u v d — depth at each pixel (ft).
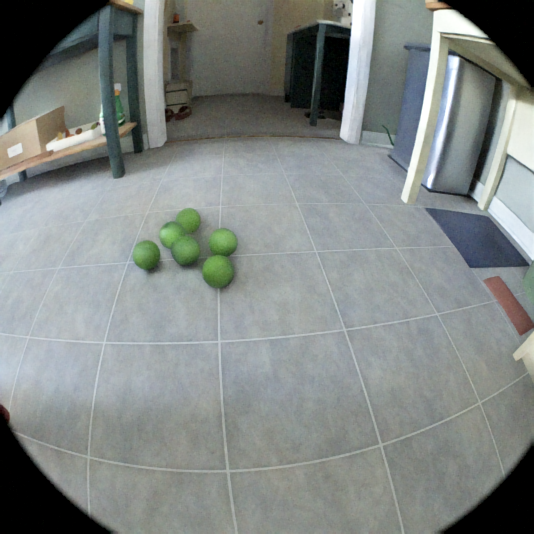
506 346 1.517
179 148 4.013
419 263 2.181
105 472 0.877
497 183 2.881
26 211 2.657
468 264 2.211
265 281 1.942
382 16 2.930
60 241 2.175
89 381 1.246
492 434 1.040
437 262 2.209
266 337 1.605
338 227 2.488
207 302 1.773
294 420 1.235
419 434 1.138
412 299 1.872
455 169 3.111
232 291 1.857
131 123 3.504
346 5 3.741
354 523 0.805
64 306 1.615
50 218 2.495
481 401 1.227
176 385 1.328
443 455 1.019
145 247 1.826
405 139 3.649
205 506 0.860
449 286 1.988
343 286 1.942
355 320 1.722
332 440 1.153
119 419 1.122
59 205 2.718
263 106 6.969
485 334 1.617
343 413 1.264
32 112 2.916
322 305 1.806
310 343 1.587
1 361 1.136
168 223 2.034
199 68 8.135
